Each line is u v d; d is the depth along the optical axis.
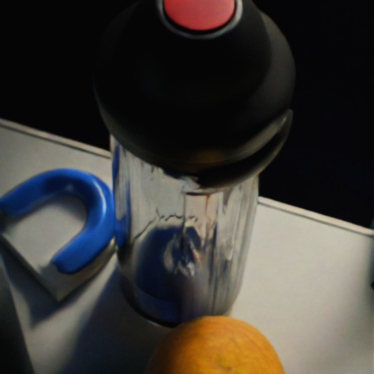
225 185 0.412
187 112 0.385
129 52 0.386
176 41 0.372
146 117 0.387
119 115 0.391
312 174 1.697
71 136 1.687
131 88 0.389
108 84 0.395
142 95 0.387
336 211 1.664
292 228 0.596
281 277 0.578
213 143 0.389
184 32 0.372
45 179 0.566
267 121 0.397
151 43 0.376
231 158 0.402
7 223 0.560
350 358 0.556
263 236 0.591
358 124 1.763
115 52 0.398
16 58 1.761
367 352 0.559
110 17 1.833
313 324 0.565
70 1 1.665
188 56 0.373
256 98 0.394
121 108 0.390
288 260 0.585
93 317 0.553
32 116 1.700
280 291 0.573
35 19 1.732
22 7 1.714
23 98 1.718
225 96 0.385
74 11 1.684
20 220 0.564
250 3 0.390
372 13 1.906
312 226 0.598
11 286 0.557
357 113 1.775
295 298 0.572
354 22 1.889
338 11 1.899
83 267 0.550
